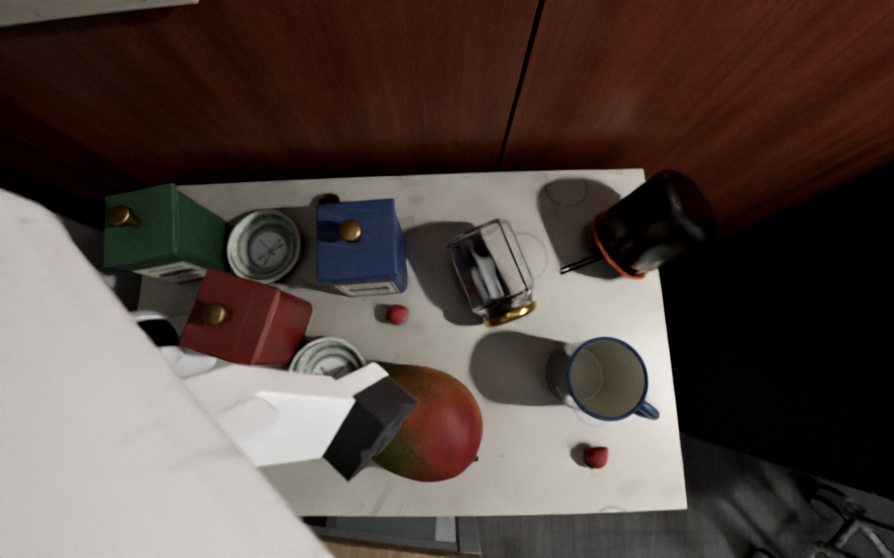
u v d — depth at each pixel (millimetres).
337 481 408
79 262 53
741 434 801
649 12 278
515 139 449
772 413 719
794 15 276
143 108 373
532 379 422
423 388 341
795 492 1108
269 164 493
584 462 402
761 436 746
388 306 445
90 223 681
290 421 67
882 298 518
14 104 355
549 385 404
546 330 432
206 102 369
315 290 452
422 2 270
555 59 326
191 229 391
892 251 503
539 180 469
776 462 735
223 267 443
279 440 68
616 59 325
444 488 403
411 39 302
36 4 233
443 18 283
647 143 459
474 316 439
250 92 358
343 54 316
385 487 405
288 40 300
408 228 463
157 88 346
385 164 501
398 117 403
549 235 454
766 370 734
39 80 327
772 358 719
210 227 428
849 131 428
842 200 634
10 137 410
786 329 686
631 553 1096
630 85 358
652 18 283
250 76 337
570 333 430
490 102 381
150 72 326
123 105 367
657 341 424
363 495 404
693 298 964
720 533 1095
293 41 301
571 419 412
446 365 429
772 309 718
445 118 406
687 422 994
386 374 86
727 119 410
